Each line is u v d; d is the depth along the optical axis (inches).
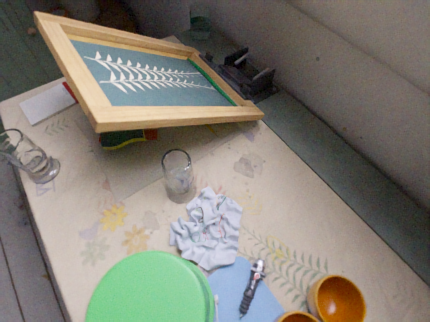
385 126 23.20
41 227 21.04
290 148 26.58
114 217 21.75
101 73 17.88
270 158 25.47
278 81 32.54
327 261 20.36
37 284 48.39
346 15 18.51
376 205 23.26
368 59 21.43
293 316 17.18
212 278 19.32
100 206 22.23
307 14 23.93
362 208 23.06
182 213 22.15
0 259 50.47
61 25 19.02
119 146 24.54
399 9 13.52
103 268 19.54
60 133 26.29
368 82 22.47
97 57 19.28
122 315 11.35
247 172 24.54
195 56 29.19
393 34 15.94
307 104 30.27
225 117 20.87
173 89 21.47
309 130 27.75
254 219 22.07
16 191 58.55
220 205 22.37
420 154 21.69
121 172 24.06
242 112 22.99
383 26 16.06
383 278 19.76
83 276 19.18
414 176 23.19
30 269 49.77
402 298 19.00
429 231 22.05
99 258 19.92
